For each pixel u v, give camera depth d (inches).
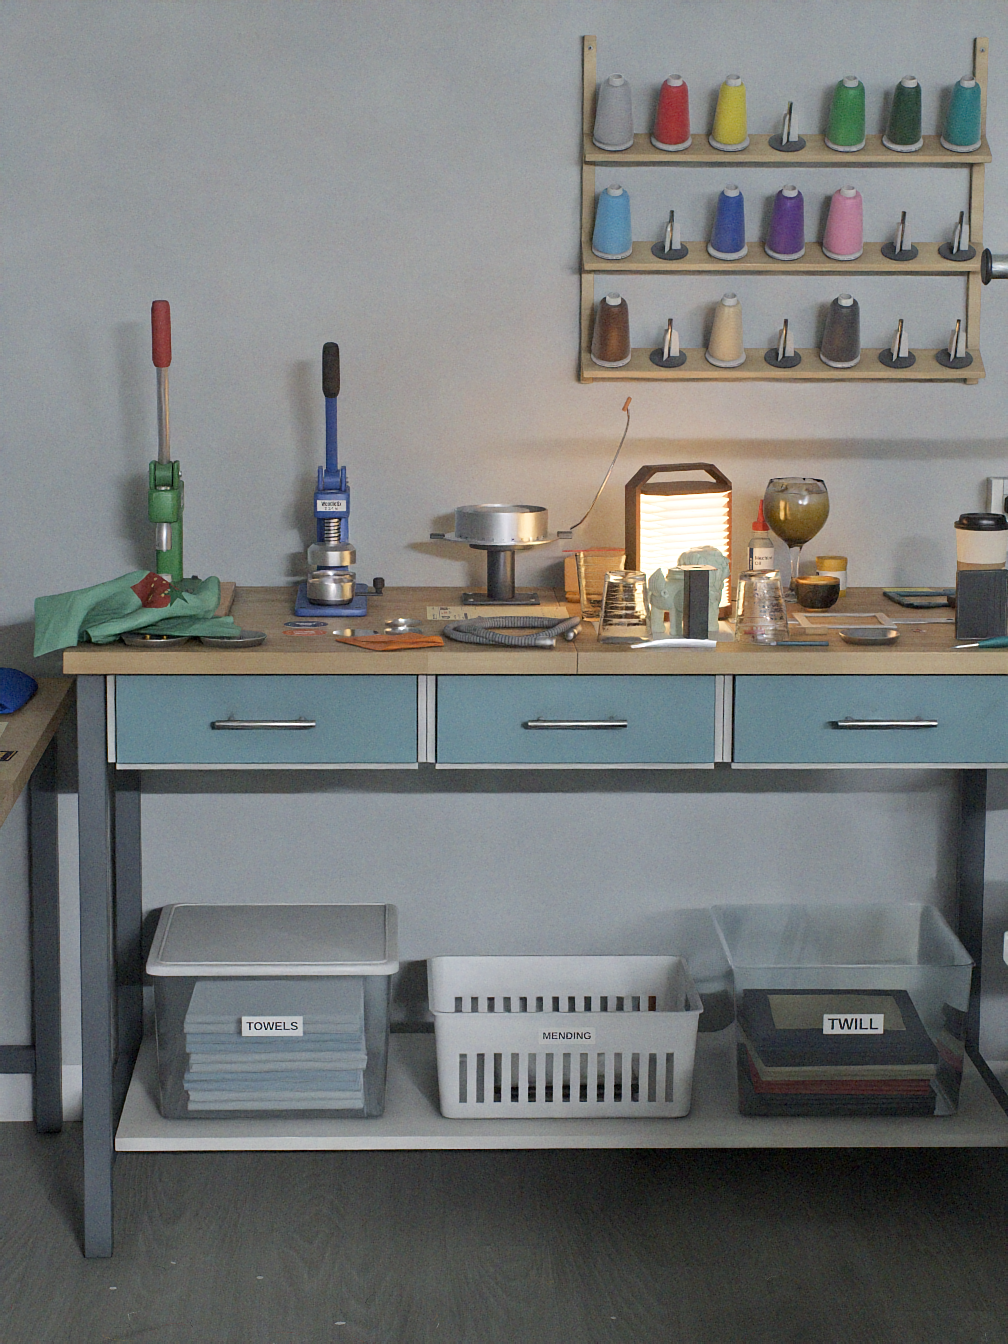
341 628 189.82
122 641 184.37
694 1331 176.24
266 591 205.46
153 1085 199.64
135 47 203.11
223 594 198.74
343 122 204.27
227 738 182.18
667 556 192.24
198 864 211.49
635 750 183.07
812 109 205.12
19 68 203.07
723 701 183.83
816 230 206.34
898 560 209.88
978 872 210.30
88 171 204.21
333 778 210.89
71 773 210.25
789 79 204.78
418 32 203.54
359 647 182.63
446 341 206.66
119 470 207.25
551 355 207.02
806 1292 182.35
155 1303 180.07
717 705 183.54
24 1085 213.16
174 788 210.64
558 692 182.40
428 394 207.15
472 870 212.17
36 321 205.58
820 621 193.69
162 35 203.05
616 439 208.01
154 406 206.68
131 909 208.80
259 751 182.35
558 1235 191.63
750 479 208.71
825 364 205.20
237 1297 181.06
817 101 205.06
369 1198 198.18
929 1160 206.28
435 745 188.66
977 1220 194.80
